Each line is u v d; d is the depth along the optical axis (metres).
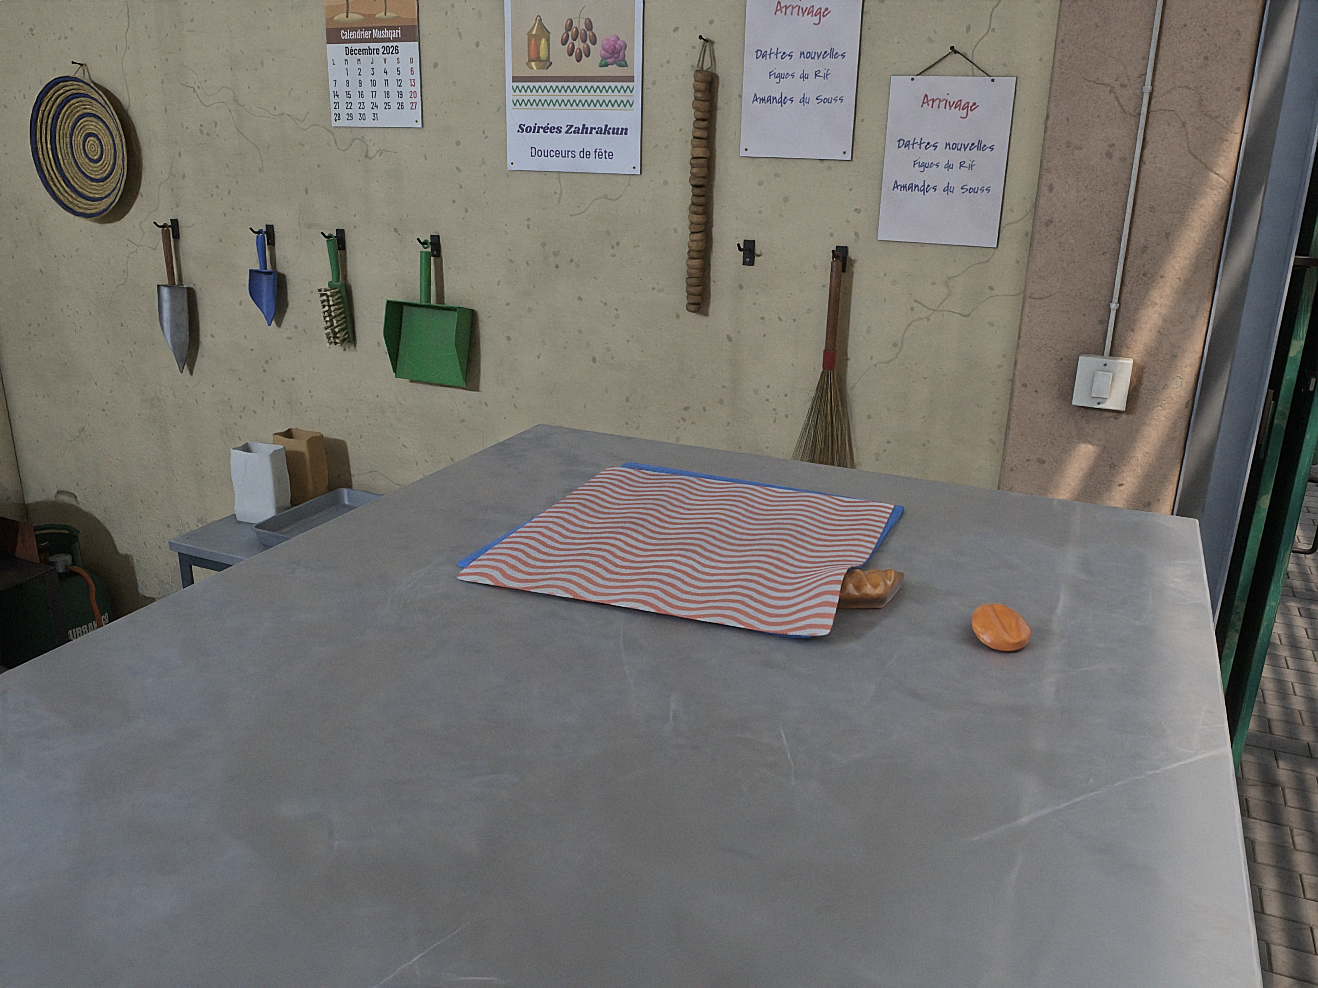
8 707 0.476
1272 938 2.293
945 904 0.368
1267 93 1.525
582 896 0.369
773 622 0.572
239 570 0.632
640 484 0.792
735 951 0.345
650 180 2.038
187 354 2.636
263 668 0.518
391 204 2.296
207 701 0.487
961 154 1.790
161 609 0.578
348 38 2.210
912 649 0.554
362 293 2.399
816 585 0.601
